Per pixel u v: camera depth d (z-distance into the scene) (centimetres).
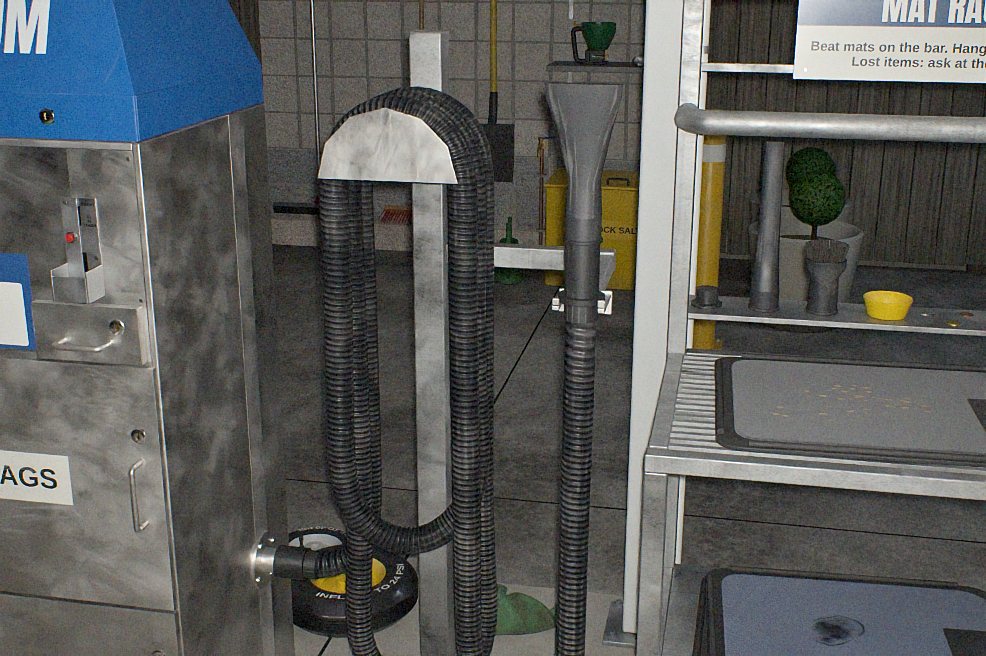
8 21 183.7
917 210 619.0
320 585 285.9
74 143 183.4
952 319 228.3
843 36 209.4
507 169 637.7
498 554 337.2
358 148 194.0
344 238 204.1
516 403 448.7
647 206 244.2
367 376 220.2
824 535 348.3
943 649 211.1
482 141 208.5
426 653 249.8
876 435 189.0
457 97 641.8
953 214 615.8
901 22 206.8
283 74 657.7
